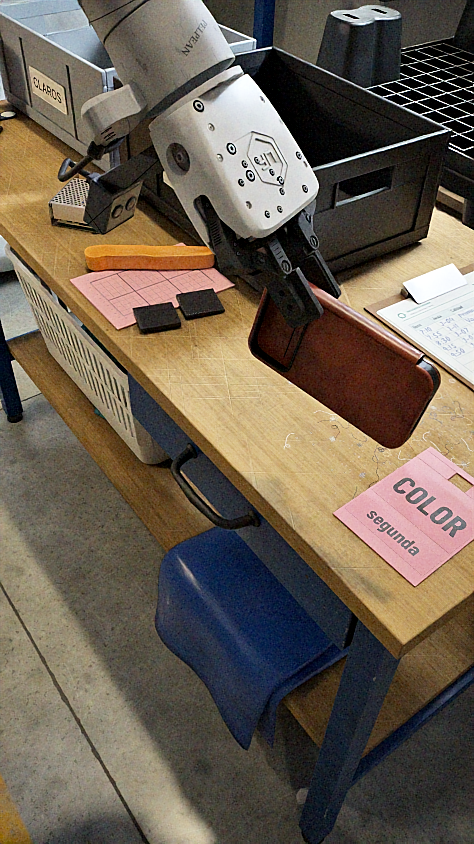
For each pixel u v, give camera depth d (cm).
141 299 92.4
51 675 134.5
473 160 121.4
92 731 127.4
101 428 148.7
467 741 128.7
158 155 47.9
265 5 182.3
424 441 76.1
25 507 163.1
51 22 170.6
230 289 95.4
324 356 54.0
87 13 45.9
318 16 215.8
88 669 135.7
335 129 111.8
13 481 168.5
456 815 119.7
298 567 75.8
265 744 126.9
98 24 45.6
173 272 97.3
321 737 104.5
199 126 45.1
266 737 121.0
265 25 185.7
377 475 72.3
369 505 69.2
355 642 72.4
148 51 44.7
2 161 120.4
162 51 44.5
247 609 116.9
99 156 49.4
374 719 83.7
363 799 121.0
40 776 121.6
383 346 50.6
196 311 90.3
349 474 72.3
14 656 137.0
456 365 85.0
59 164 120.5
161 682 134.4
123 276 96.1
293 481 71.3
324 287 53.7
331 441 75.5
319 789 99.6
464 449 75.5
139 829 116.3
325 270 53.0
